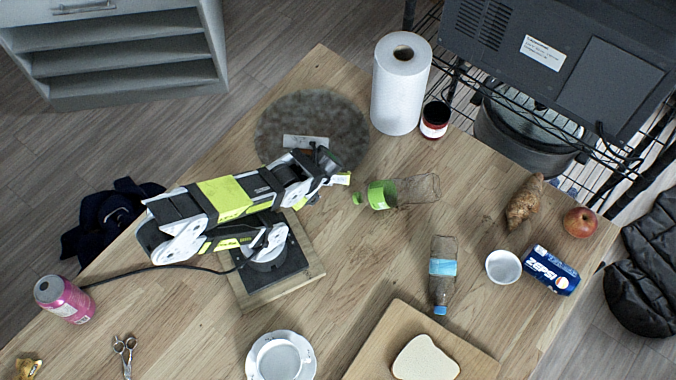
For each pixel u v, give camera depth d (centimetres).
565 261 124.3
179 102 255.8
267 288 120.2
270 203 98.4
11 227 228.6
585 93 116.1
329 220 129.2
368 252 125.6
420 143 138.3
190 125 250.2
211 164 136.2
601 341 206.1
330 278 123.0
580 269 123.4
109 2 195.0
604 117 117.5
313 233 127.8
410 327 115.8
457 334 117.3
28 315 212.2
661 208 225.4
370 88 146.0
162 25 218.2
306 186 102.6
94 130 249.4
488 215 129.5
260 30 274.8
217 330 118.1
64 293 106.7
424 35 272.5
